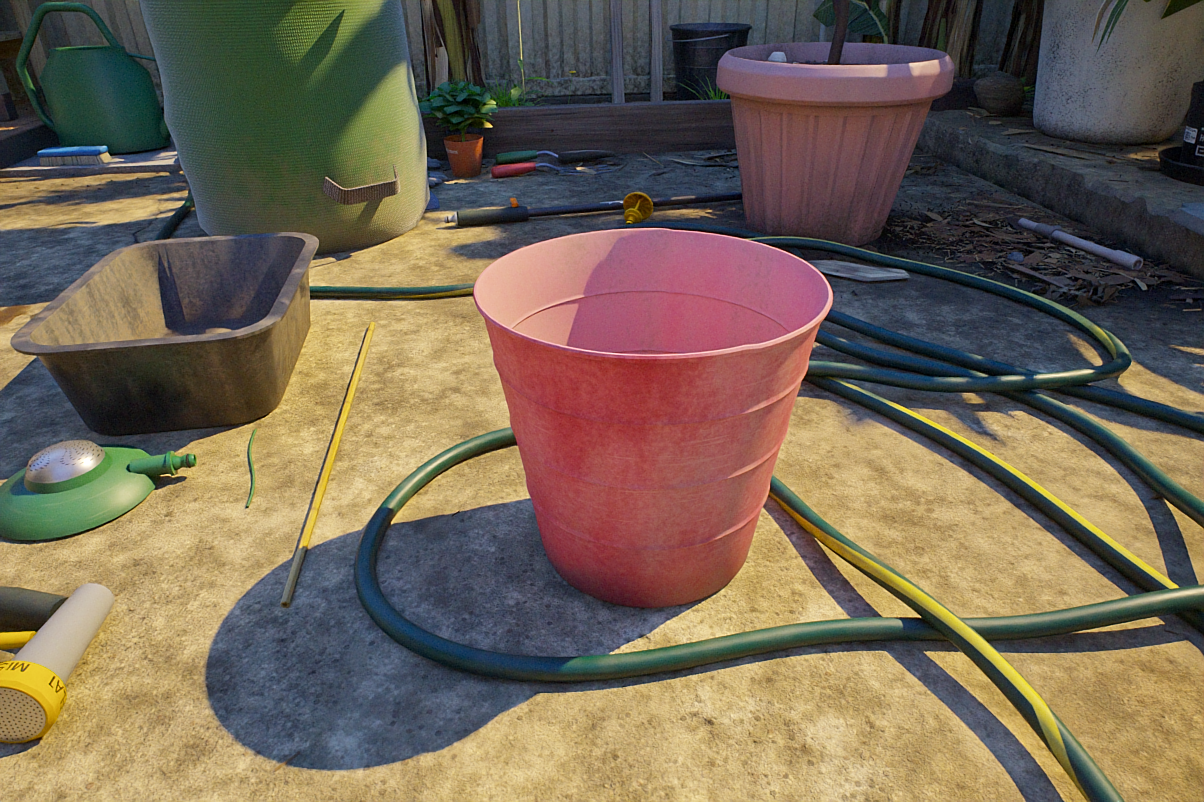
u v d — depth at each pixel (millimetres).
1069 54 1771
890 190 1445
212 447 904
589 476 587
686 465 569
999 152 1853
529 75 2837
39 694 548
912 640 628
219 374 897
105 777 539
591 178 1978
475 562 725
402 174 1530
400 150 1503
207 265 1173
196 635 652
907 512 780
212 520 786
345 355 1110
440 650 611
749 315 722
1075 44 1751
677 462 566
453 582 702
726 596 682
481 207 1762
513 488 826
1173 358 1064
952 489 813
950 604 670
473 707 585
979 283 1281
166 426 927
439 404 984
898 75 1256
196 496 822
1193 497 741
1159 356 1070
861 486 819
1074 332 1141
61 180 2043
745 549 685
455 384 1030
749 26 2567
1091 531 723
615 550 627
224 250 1169
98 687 606
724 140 2232
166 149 2269
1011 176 1807
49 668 574
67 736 568
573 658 600
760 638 616
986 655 577
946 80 1320
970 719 569
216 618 668
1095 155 1725
